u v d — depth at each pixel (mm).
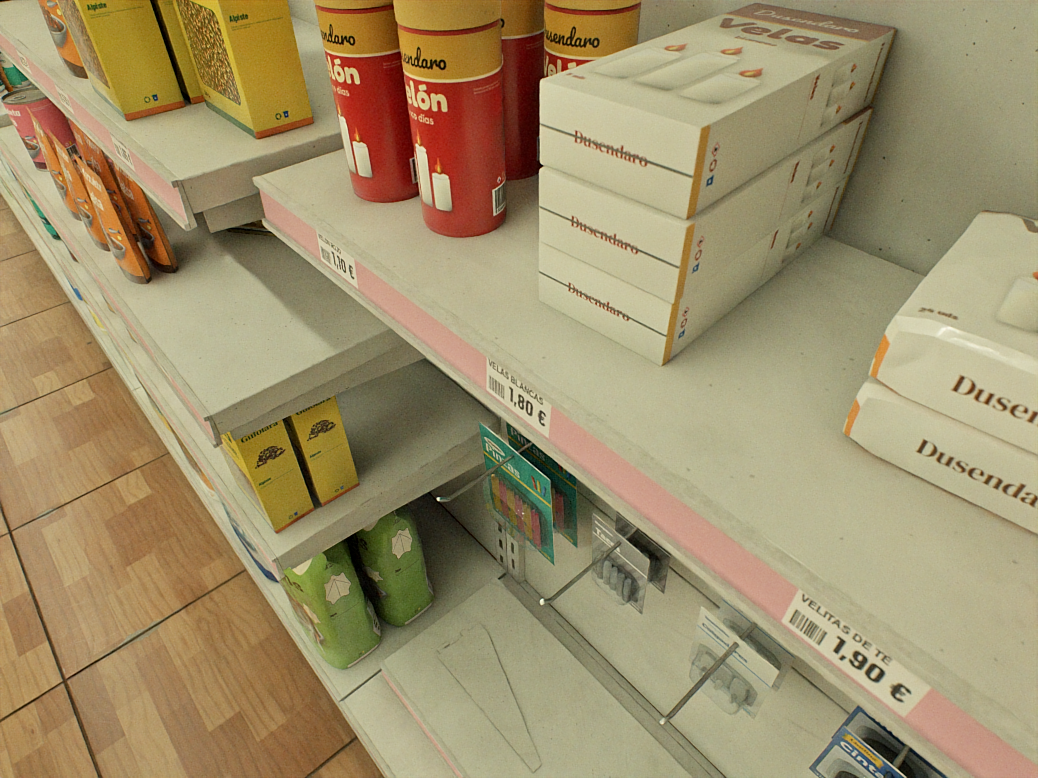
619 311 349
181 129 579
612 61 329
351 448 918
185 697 1198
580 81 308
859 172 424
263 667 1238
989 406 252
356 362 717
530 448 853
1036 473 253
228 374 670
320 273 809
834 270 414
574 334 371
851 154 402
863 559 261
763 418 319
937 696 232
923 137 387
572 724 992
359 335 715
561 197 335
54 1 641
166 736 1148
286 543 803
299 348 700
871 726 597
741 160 304
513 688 1031
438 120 398
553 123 319
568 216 338
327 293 776
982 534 268
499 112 412
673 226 294
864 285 401
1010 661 229
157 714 1176
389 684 1067
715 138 276
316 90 650
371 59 423
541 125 325
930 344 255
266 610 1325
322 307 755
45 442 1678
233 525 1260
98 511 1514
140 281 793
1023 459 254
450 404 981
